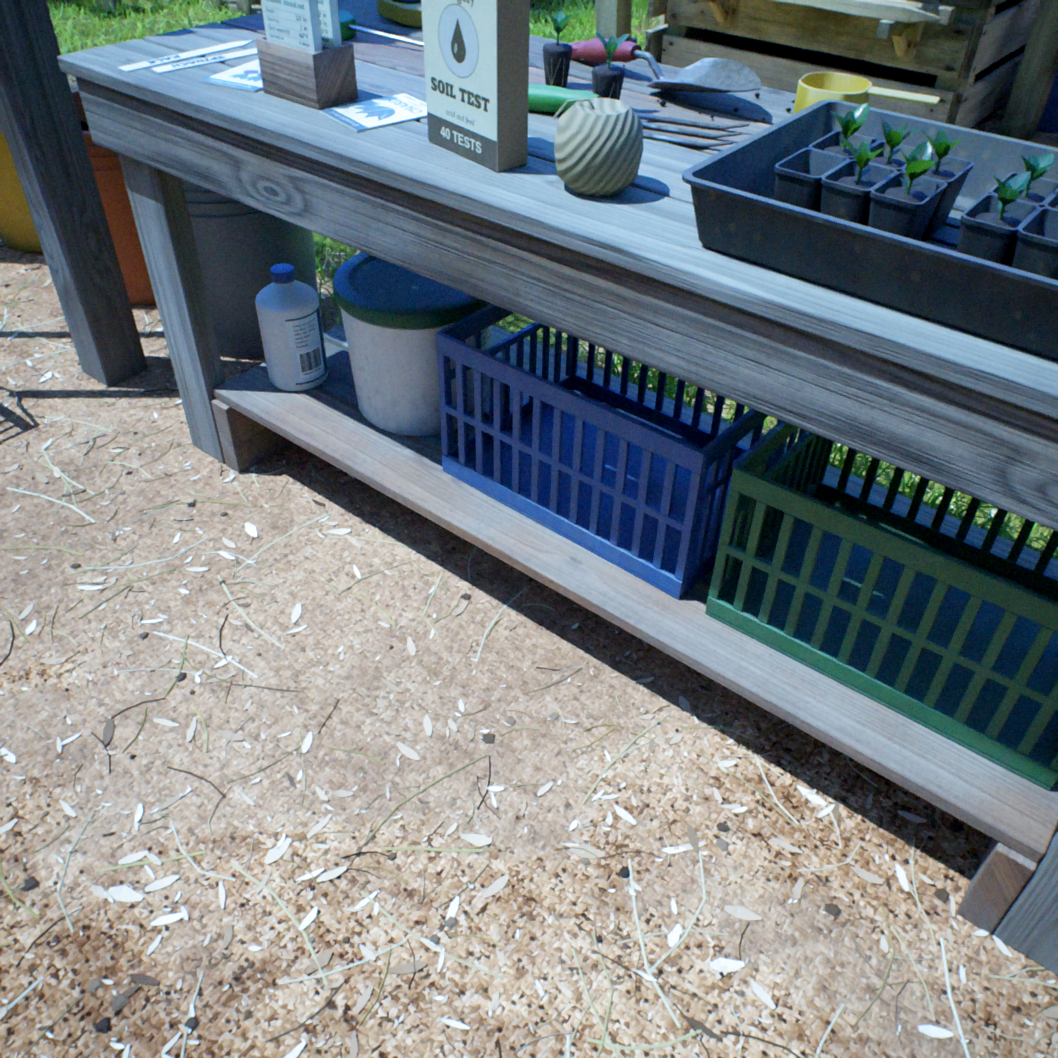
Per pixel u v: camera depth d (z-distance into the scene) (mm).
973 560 1210
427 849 1060
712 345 819
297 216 1097
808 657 1071
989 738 972
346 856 1051
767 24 2983
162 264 1390
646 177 944
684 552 1111
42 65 1447
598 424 1097
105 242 1646
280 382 1491
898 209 758
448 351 1208
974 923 1003
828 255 742
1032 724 931
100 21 3754
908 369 717
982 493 729
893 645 1100
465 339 1251
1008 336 690
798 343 765
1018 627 1126
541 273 903
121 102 1209
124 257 1943
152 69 1194
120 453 1616
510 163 949
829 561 1209
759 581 1178
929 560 908
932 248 678
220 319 1802
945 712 996
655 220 863
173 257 1360
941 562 900
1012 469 704
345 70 1090
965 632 925
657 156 991
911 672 992
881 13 2583
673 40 3205
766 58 3038
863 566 1203
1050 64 2760
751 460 1014
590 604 1161
